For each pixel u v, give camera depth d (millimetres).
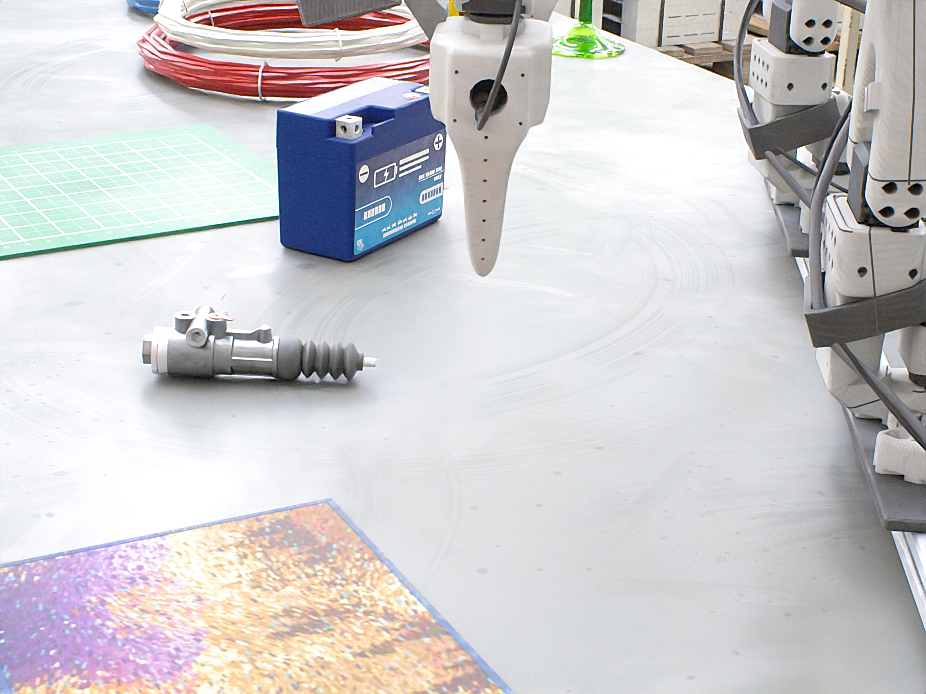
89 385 838
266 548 691
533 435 801
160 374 853
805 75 976
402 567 684
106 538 698
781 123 984
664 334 923
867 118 709
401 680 607
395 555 693
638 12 4763
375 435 796
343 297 959
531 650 631
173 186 1131
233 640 628
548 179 1180
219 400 826
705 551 704
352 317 932
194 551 687
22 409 810
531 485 754
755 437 807
